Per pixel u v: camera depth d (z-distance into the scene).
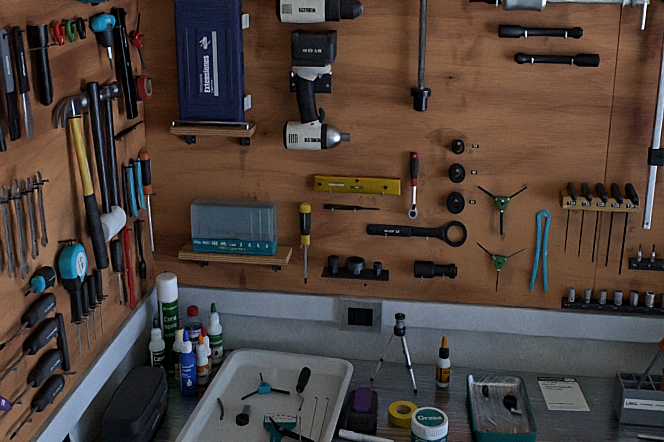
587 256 1.993
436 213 2.018
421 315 2.087
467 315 2.069
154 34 1.995
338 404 1.891
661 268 1.972
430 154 1.979
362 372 2.100
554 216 1.977
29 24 1.454
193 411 1.862
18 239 1.415
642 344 2.054
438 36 1.898
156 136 2.068
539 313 2.039
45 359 1.535
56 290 1.602
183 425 1.875
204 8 1.904
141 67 2.023
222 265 2.142
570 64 1.857
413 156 1.954
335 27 1.927
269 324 2.190
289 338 2.193
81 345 1.729
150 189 2.049
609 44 1.848
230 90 1.949
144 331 2.170
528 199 1.975
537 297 2.041
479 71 1.907
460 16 1.878
